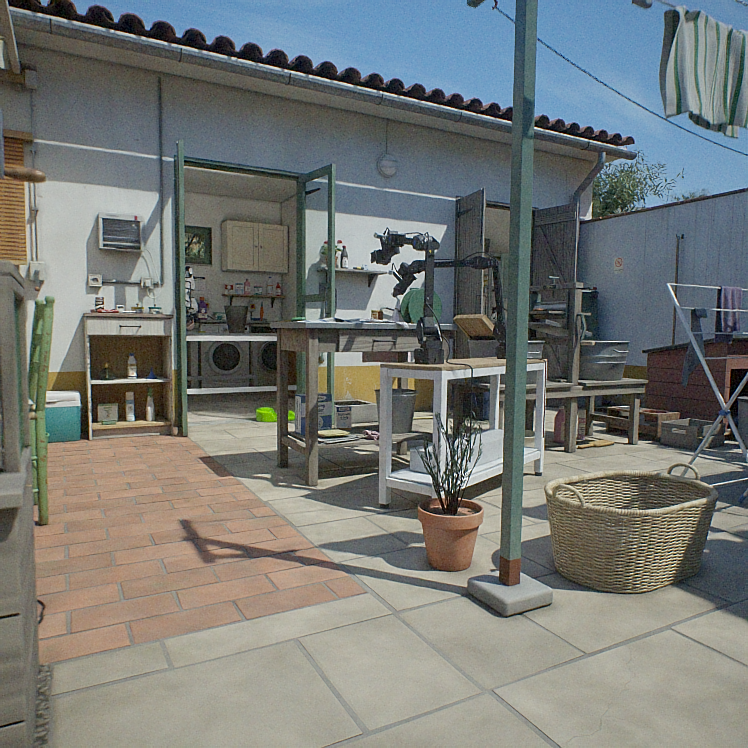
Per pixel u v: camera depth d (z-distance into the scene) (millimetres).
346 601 1691
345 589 1771
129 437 4218
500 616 1612
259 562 1972
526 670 1355
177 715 1182
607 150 6116
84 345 4342
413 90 5226
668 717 1191
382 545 2141
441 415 2369
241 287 7815
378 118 5331
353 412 4960
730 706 1227
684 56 1568
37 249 4116
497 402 3354
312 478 2945
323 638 1486
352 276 5330
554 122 5847
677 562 1818
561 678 1323
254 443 4050
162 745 1097
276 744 1102
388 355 3689
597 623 1578
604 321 6326
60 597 1695
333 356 4745
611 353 3969
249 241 7674
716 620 1598
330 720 1172
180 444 3995
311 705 1218
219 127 4678
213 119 4651
